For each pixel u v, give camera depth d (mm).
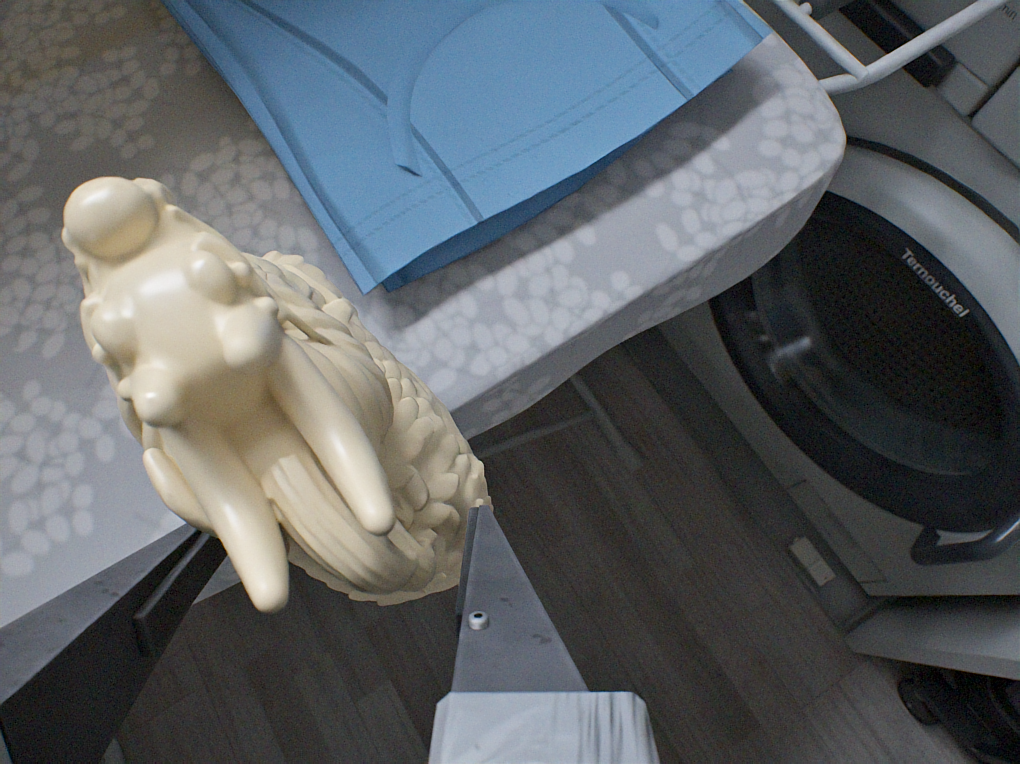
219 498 73
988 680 797
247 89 256
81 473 235
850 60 289
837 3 299
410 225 234
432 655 1040
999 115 430
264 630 1066
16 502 233
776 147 263
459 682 77
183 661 1057
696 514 1089
